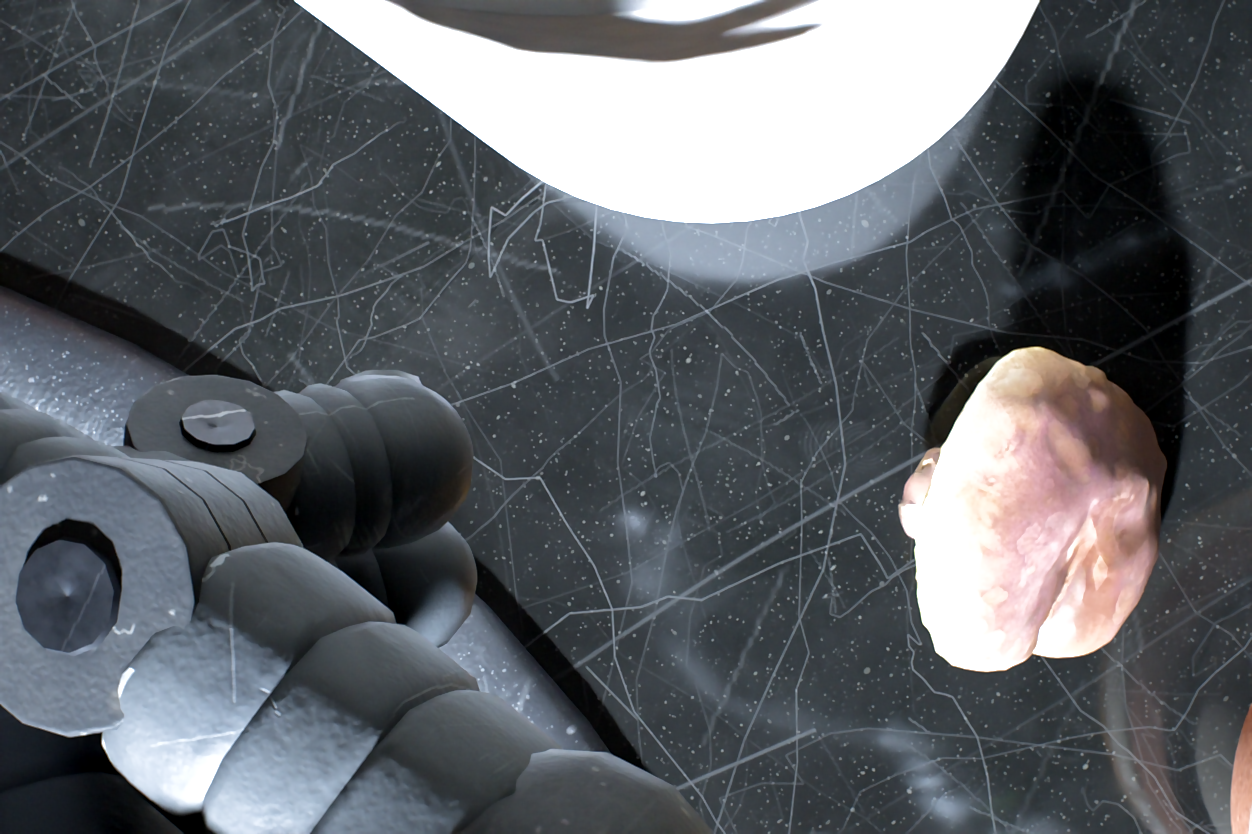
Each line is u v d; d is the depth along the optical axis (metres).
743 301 0.429
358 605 0.124
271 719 0.117
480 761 0.116
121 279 0.438
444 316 0.433
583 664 0.432
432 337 0.434
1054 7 0.425
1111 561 0.400
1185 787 0.423
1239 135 0.422
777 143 0.314
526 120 0.290
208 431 0.158
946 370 0.426
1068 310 0.425
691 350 0.430
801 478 0.429
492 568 0.433
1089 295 0.424
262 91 0.436
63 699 0.121
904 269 0.427
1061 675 0.425
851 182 0.406
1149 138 0.423
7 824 0.128
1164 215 0.423
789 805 0.429
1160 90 0.423
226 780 0.118
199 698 0.118
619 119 0.274
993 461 0.382
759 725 0.429
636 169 0.334
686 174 0.339
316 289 0.435
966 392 0.426
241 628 0.119
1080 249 0.425
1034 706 0.425
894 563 0.427
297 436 0.160
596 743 0.428
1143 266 0.424
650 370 0.431
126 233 0.438
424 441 0.165
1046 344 0.425
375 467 0.163
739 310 0.429
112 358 0.432
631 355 0.431
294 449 0.159
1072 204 0.425
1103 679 0.424
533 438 0.432
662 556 0.431
